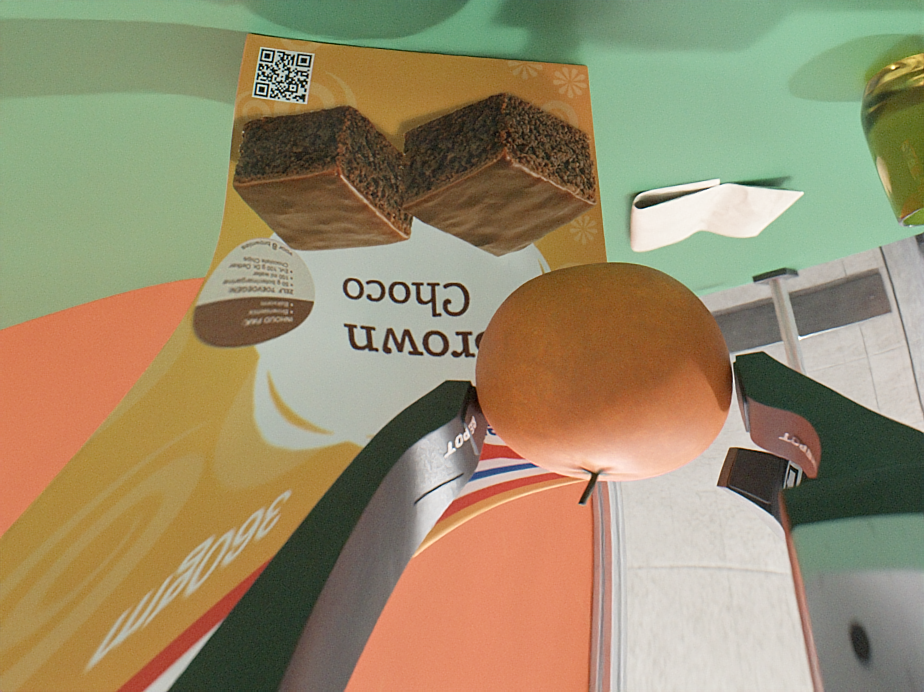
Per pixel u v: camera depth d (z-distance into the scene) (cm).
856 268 199.3
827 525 8.7
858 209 64.9
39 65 21.8
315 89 22.3
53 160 28.4
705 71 31.3
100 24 20.2
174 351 15.5
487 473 16.4
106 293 51.0
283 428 15.3
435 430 12.8
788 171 48.5
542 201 23.6
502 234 22.2
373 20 23.0
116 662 14.1
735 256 75.6
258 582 11.2
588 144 26.0
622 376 13.2
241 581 14.5
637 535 187.6
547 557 77.4
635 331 14.2
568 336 13.9
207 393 15.3
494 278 21.1
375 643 61.9
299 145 20.7
